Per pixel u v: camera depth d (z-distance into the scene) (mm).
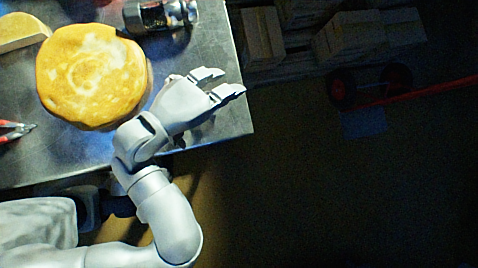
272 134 1396
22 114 411
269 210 1354
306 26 1322
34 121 414
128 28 411
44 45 390
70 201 431
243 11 1059
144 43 460
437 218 1537
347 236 1416
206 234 1286
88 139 428
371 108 1514
